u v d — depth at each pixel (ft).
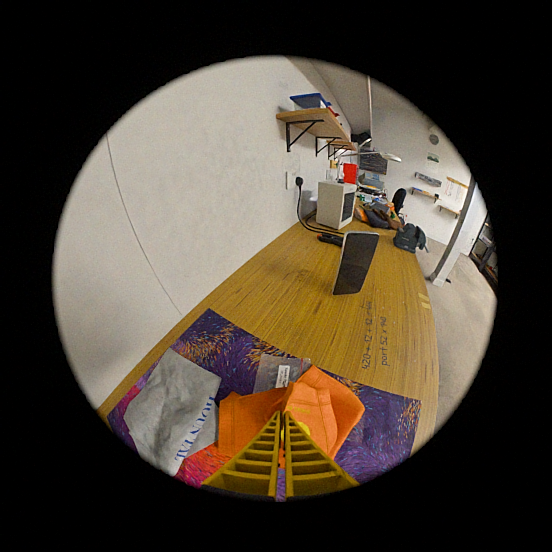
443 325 2.968
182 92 0.376
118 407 0.450
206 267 1.149
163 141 0.496
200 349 0.863
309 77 1.071
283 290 1.239
